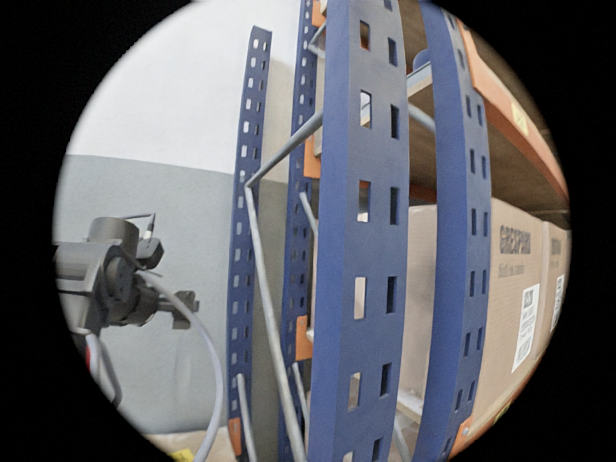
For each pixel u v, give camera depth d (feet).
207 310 2.182
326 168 0.635
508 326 1.175
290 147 1.174
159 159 1.988
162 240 2.003
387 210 0.611
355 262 0.557
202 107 2.165
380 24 0.625
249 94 2.154
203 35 2.136
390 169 0.619
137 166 1.898
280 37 2.567
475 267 0.849
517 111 1.233
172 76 2.015
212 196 2.219
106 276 0.585
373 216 0.587
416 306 1.389
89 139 1.681
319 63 2.831
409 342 1.409
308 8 2.485
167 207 2.025
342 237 0.549
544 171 1.776
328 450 0.538
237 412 2.055
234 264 2.083
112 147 1.789
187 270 2.104
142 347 1.890
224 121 2.272
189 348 2.089
